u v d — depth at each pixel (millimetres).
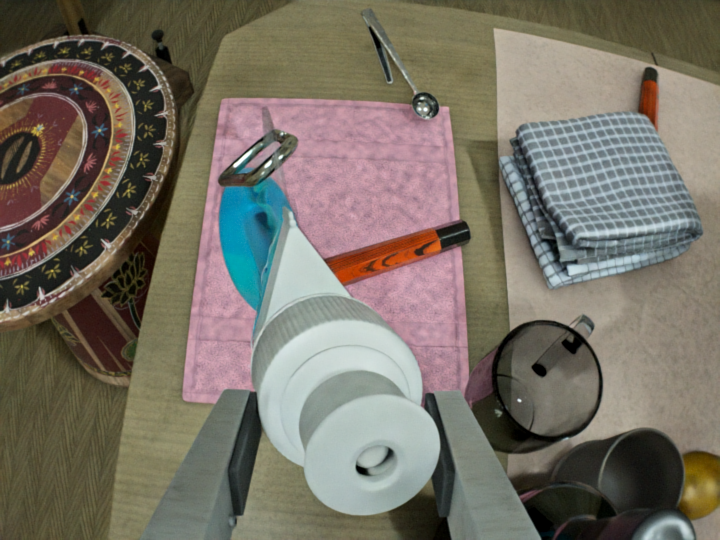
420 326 500
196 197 549
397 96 609
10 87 748
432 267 523
